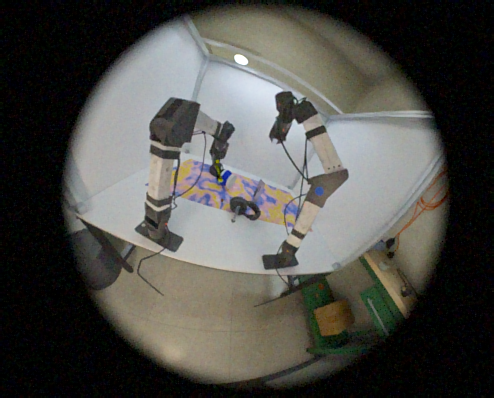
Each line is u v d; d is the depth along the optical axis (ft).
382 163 1.529
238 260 1.343
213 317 1.896
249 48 2.762
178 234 1.267
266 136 3.604
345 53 2.573
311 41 2.520
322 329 1.792
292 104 0.947
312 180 0.962
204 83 2.509
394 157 1.308
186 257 1.088
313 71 3.265
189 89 2.305
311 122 0.883
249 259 1.416
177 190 1.913
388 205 1.323
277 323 2.179
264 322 2.136
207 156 3.823
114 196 1.118
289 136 3.630
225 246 1.442
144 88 1.130
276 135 1.404
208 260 1.181
